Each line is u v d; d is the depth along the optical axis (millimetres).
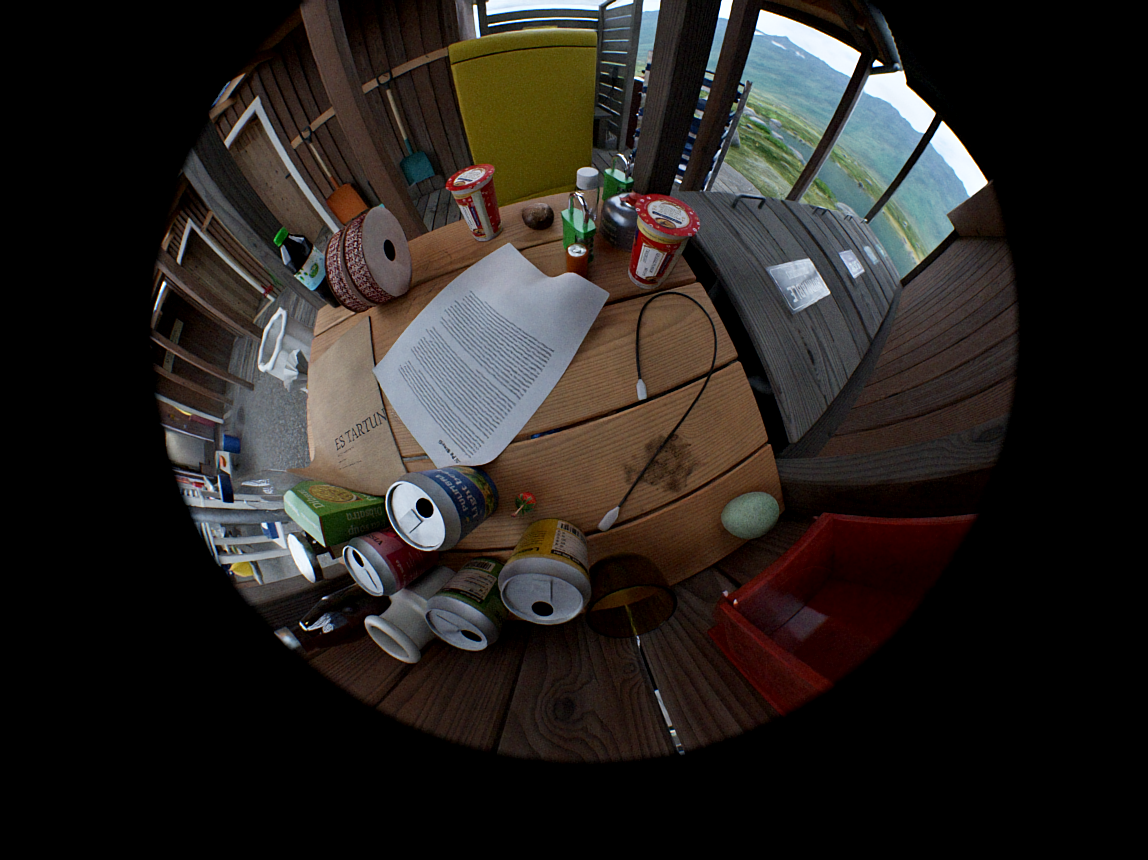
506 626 110
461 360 261
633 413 246
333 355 244
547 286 240
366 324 272
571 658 62
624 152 2073
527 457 223
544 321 249
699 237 397
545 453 226
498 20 707
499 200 1459
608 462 224
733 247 395
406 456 210
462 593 88
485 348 269
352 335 261
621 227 298
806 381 286
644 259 260
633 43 905
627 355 273
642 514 209
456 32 490
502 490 206
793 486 177
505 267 311
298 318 1172
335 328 270
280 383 882
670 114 234
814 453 252
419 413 231
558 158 1355
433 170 1492
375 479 176
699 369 267
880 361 308
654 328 287
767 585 52
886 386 206
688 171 1059
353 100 211
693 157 967
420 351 263
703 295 311
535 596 83
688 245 618
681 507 201
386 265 238
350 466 177
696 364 270
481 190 255
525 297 243
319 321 274
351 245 180
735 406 248
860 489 77
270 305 1228
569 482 214
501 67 632
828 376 289
